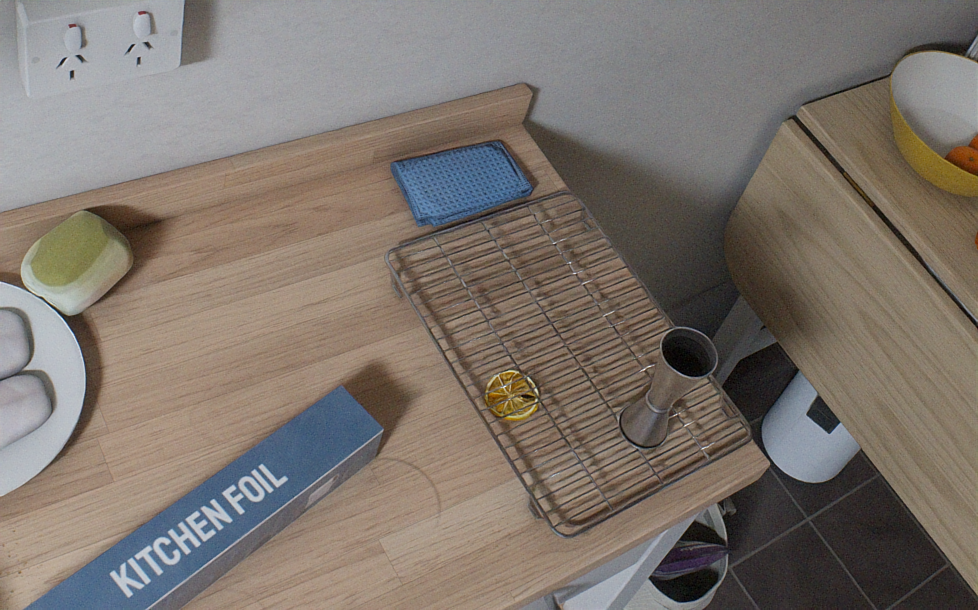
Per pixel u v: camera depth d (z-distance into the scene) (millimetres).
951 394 1413
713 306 1985
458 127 1149
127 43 809
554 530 860
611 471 934
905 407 1481
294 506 800
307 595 784
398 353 961
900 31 1652
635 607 1518
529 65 1180
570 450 916
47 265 854
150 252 960
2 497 766
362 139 1073
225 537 750
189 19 875
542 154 1186
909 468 1493
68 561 748
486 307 1000
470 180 1109
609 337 1037
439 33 1062
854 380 1550
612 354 1000
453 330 995
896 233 1533
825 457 1926
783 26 1434
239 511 767
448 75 1114
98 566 708
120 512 787
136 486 805
